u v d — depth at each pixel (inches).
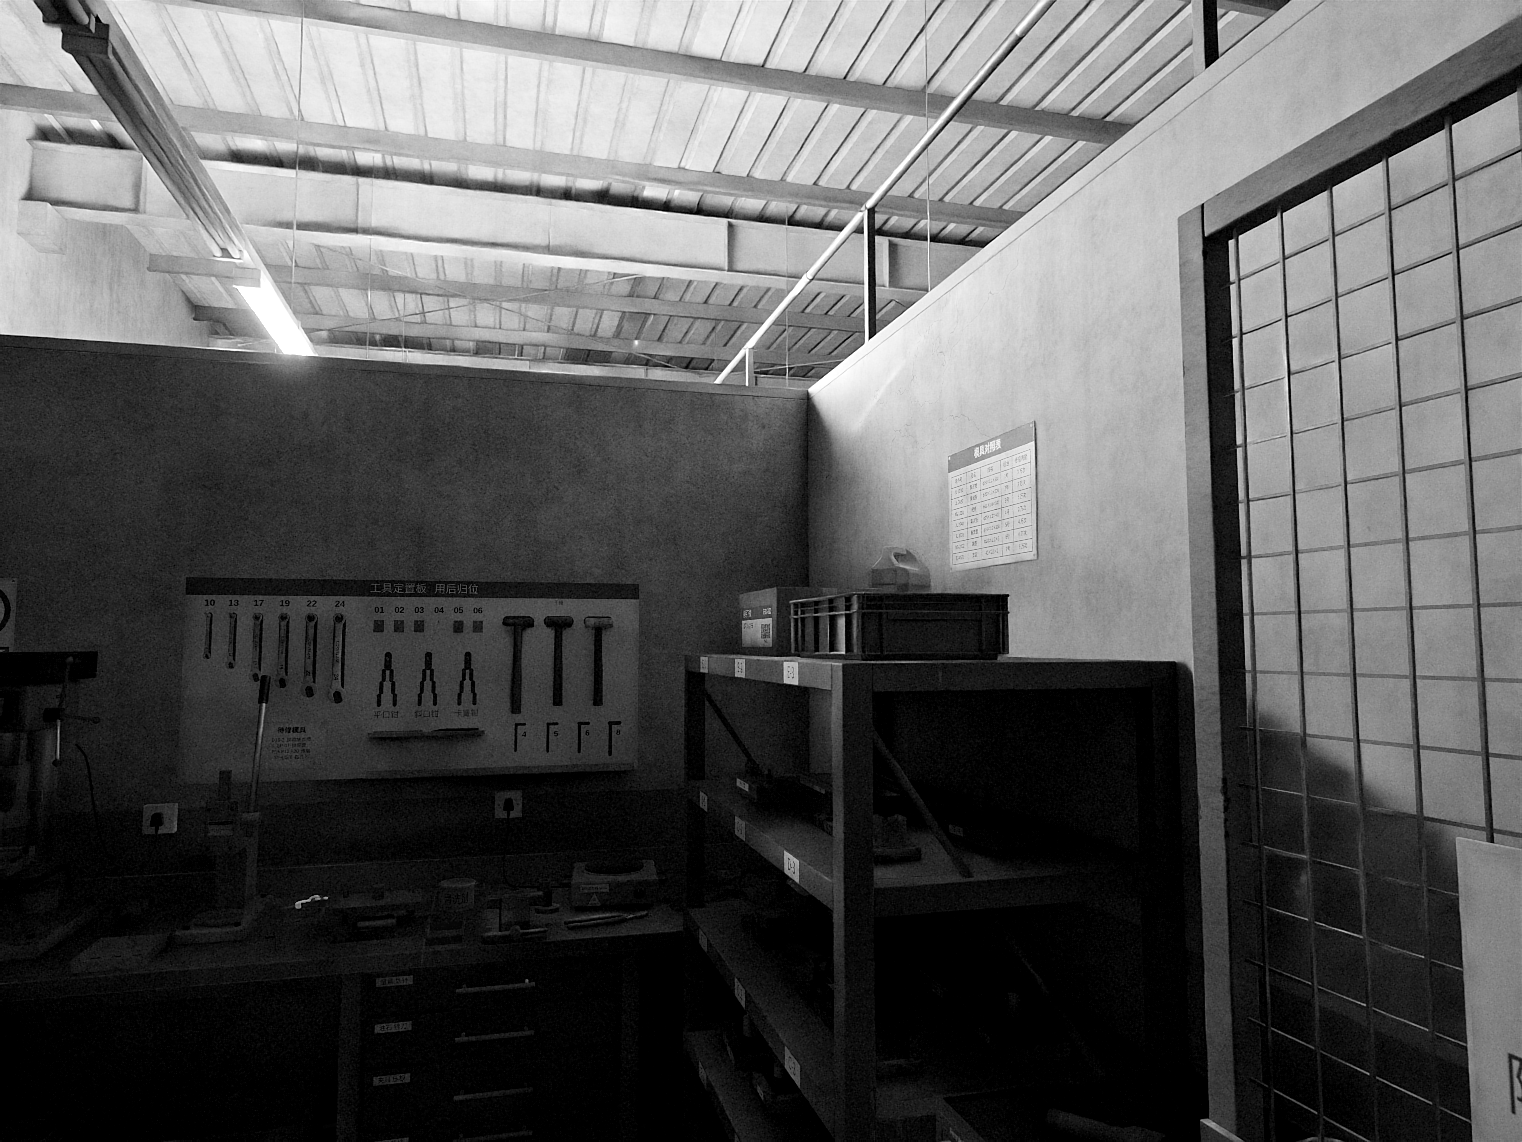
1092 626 75.85
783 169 277.19
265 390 127.05
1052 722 80.98
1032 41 218.40
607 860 125.40
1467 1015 25.77
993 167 276.18
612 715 134.75
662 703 137.31
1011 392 88.52
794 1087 87.42
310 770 124.39
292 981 99.68
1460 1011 46.62
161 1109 108.02
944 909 60.51
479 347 443.12
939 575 102.07
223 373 125.90
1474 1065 25.54
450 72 230.22
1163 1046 63.77
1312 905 31.36
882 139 260.77
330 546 127.64
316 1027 122.91
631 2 204.95
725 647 140.27
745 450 143.31
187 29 213.76
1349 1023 52.59
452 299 381.38
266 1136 103.58
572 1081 105.59
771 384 470.10
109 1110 116.51
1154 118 69.85
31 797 103.41
